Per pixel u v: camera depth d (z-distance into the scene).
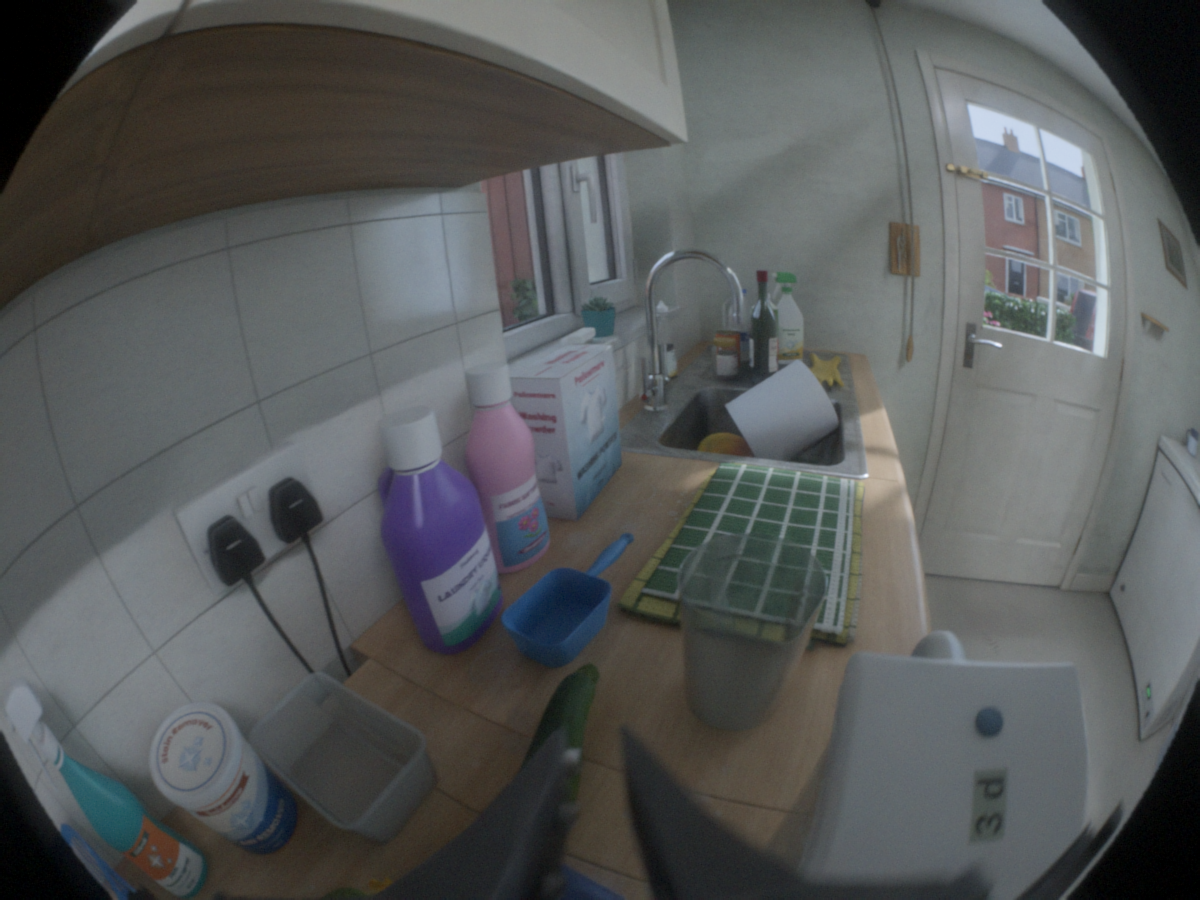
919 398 1.425
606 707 0.407
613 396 0.792
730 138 1.337
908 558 0.526
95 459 0.217
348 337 0.456
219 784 0.199
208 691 0.313
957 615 1.416
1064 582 1.278
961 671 0.113
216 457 0.333
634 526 0.681
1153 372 0.725
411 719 0.398
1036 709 0.085
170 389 0.282
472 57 0.170
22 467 0.139
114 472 0.236
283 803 0.263
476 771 0.346
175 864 0.143
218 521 0.315
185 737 0.228
